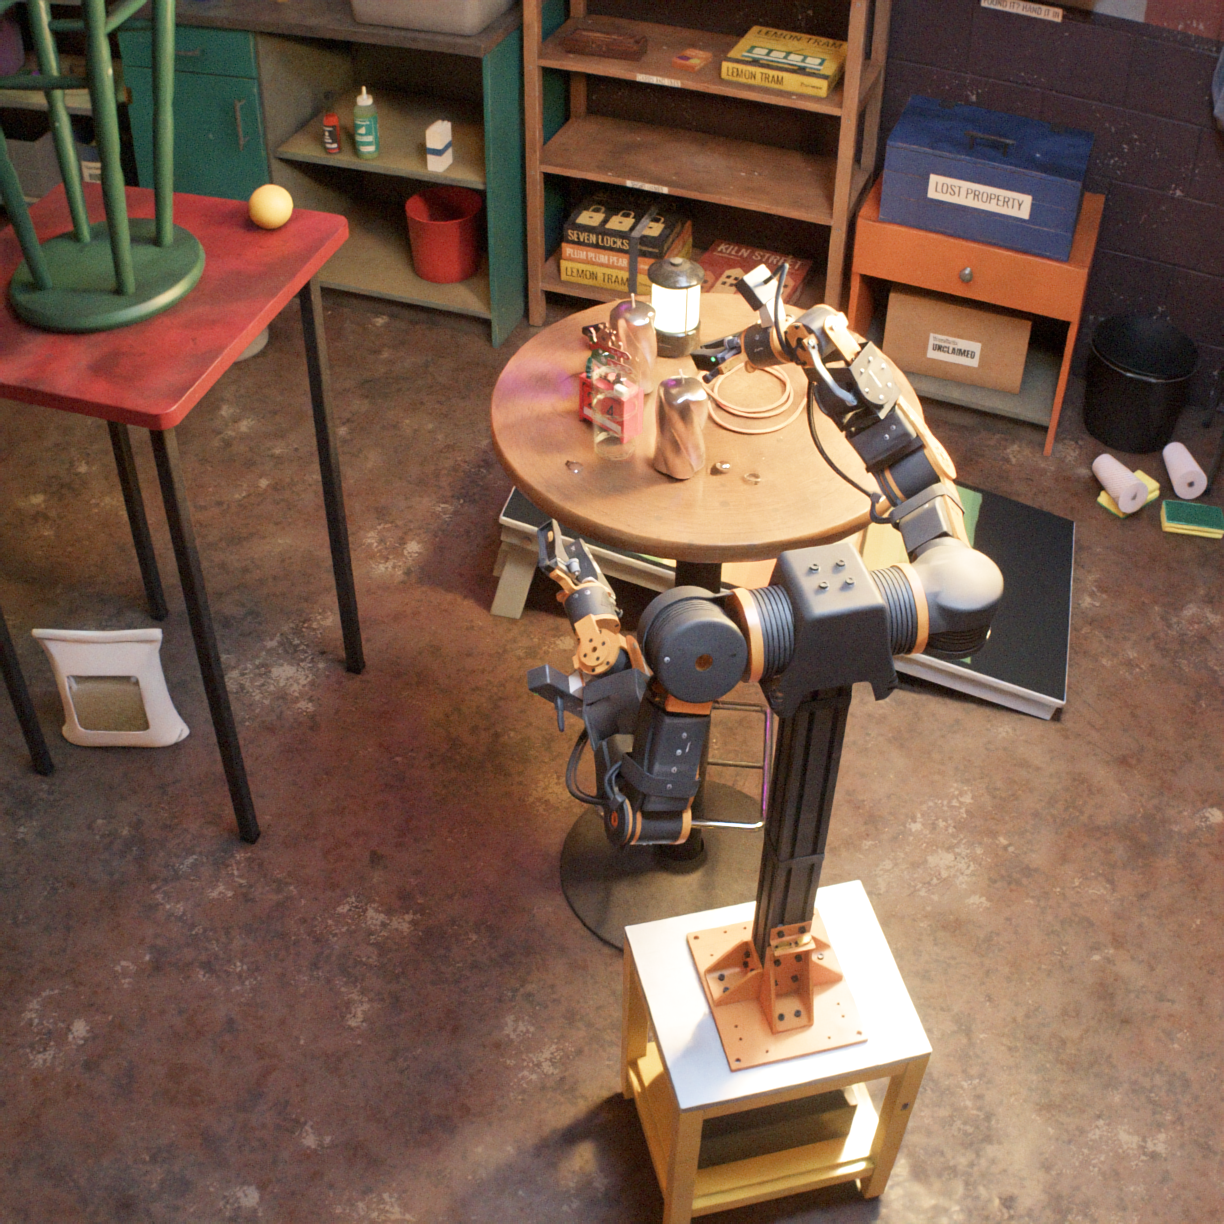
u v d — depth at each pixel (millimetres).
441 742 3220
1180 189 3747
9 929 2844
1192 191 3737
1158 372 4036
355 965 2816
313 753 3192
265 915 2893
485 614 3497
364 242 4477
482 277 4329
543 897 2937
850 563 1741
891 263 3735
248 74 3926
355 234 4513
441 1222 2442
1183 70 3541
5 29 4439
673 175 3962
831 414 1929
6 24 4434
